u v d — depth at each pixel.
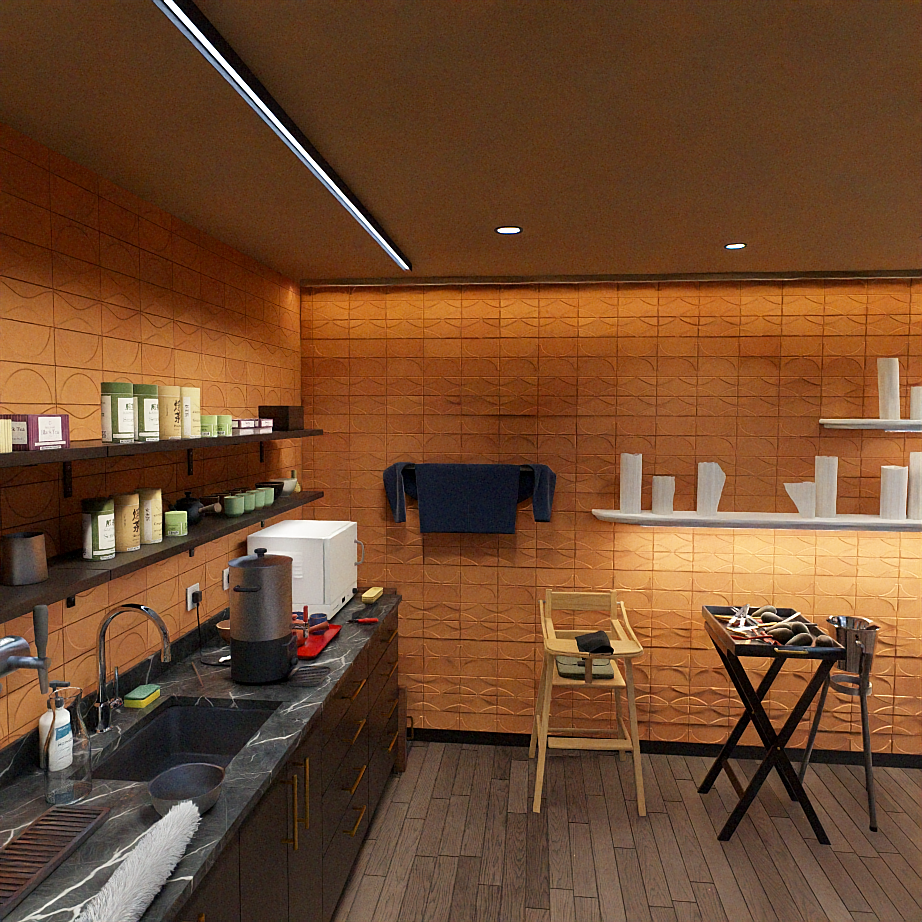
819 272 3.254
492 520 3.530
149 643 2.265
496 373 3.584
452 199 2.188
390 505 3.591
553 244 2.766
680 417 3.500
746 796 2.855
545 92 1.455
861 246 2.774
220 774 1.566
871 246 2.773
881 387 3.244
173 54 1.307
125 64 1.346
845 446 3.424
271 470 3.294
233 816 1.502
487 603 3.660
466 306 3.576
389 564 3.702
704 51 1.287
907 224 2.450
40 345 1.753
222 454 2.778
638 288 3.485
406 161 1.859
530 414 3.573
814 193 2.111
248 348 3.017
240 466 2.948
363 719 2.541
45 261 1.768
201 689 2.187
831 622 3.195
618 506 3.553
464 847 2.825
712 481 3.337
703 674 3.561
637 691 3.601
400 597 3.301
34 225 1.728
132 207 2.144
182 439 2.026
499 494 3.515
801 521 3.221
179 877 1.304
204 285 2.612
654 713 3.599
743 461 3.475
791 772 2.851
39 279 1.747
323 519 3.727
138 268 2.179
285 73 1.379
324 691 2.176
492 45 1.270
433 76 1.388
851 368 3.400
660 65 1.340
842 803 3.157
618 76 1.384
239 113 1.565
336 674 2.317
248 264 3.007
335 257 3.017
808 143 1.722
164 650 1.862
